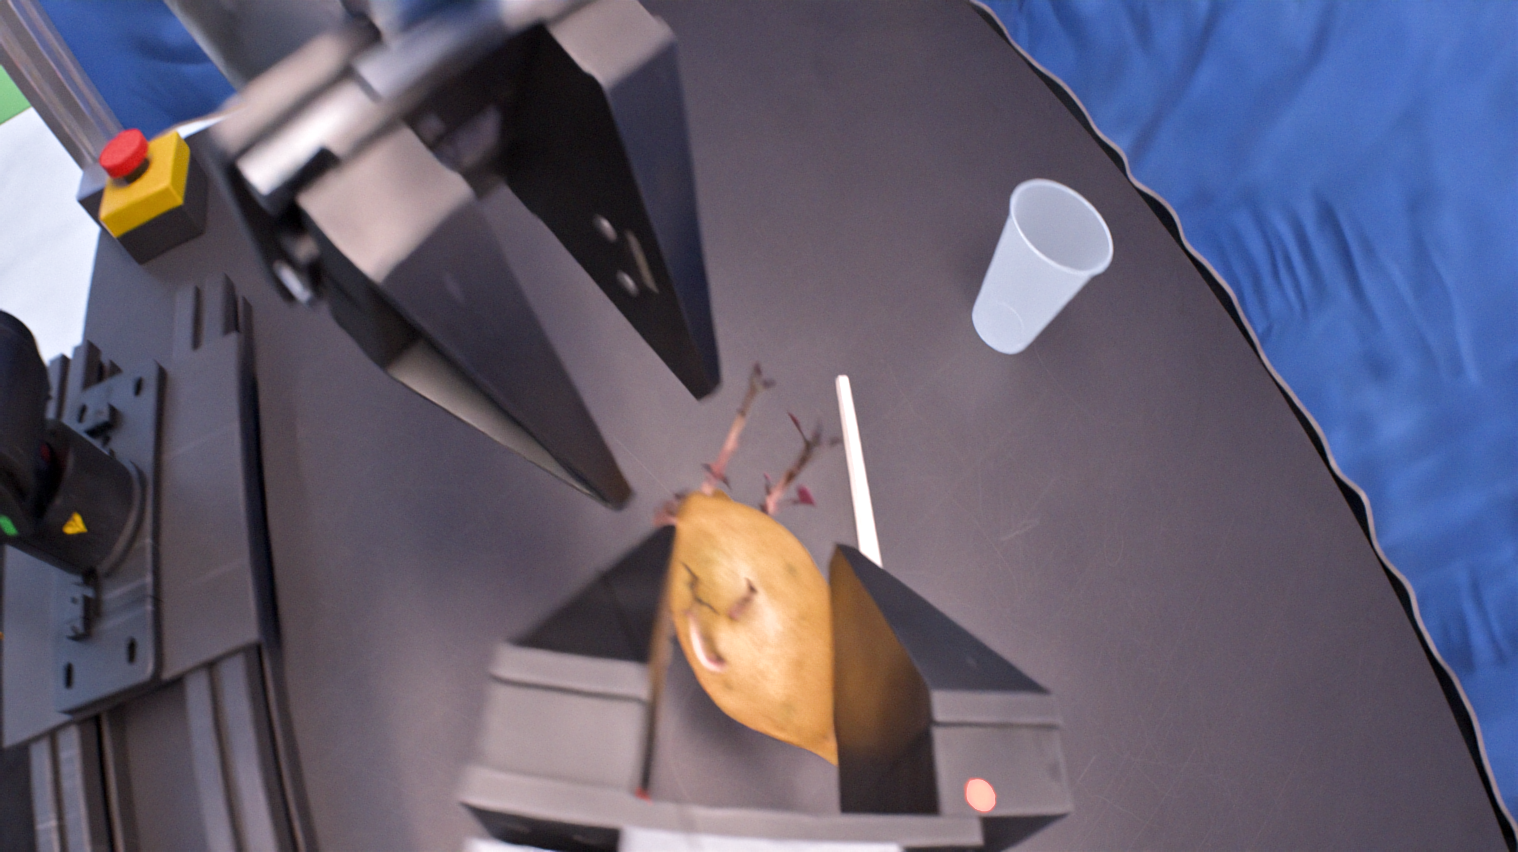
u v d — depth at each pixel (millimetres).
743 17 573
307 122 99
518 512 359
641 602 125
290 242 119
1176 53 453
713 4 579
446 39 108
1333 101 345
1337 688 357
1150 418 428
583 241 175
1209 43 414
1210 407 440
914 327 436
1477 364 302
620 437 383
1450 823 320
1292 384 450
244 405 351
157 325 384
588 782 89
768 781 315
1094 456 410
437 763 301
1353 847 313
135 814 263
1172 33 446
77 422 291
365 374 384
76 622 242
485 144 151
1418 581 384
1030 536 382
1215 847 313
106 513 251
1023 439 409
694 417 393
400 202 104
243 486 300
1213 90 431
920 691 108
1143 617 367
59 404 313
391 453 365
